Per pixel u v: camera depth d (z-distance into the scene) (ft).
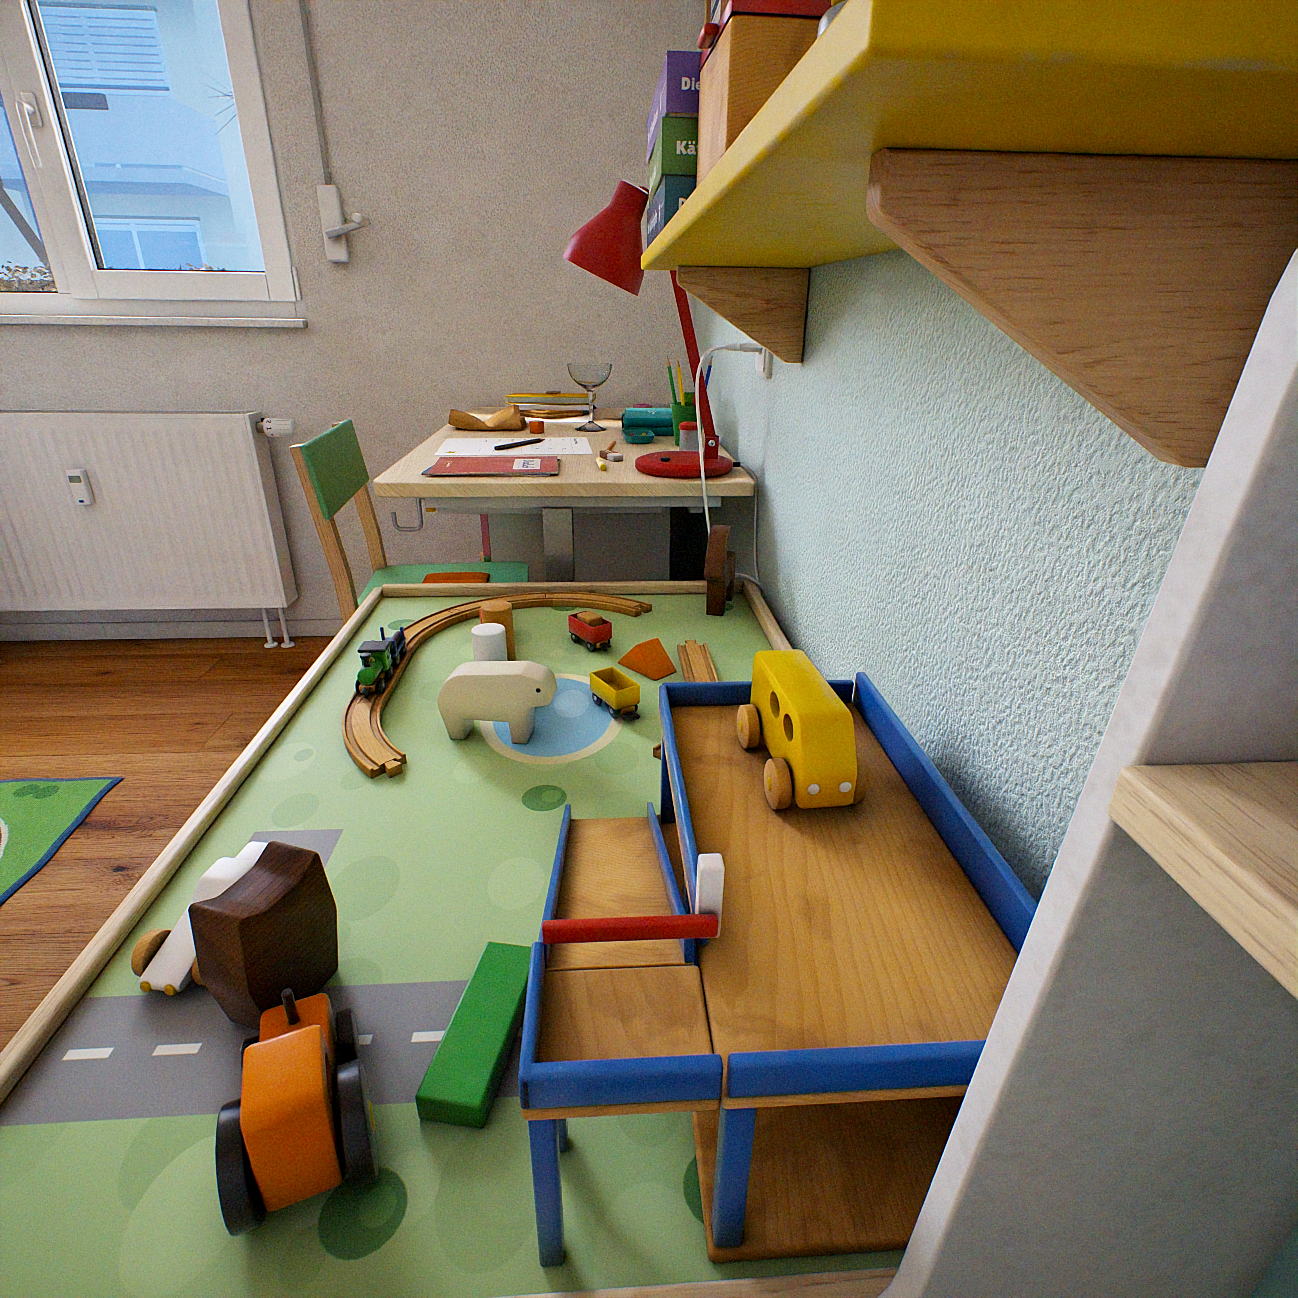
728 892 1.429
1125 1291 0.940
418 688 3.065
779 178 1.082
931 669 2.053
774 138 0.866
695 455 4.322
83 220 6.504
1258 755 0.605
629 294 6.755
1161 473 1.202
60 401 6.794
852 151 0.898
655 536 6.093
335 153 6.170
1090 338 0.975
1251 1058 0.765
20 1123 1.416
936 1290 0.908
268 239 6.583
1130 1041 0.741
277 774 2.487
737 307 3.159
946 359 1.933
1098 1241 0.888
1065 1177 0.829
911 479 2.163
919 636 2.127
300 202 6.294
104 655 7.357
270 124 6.299
